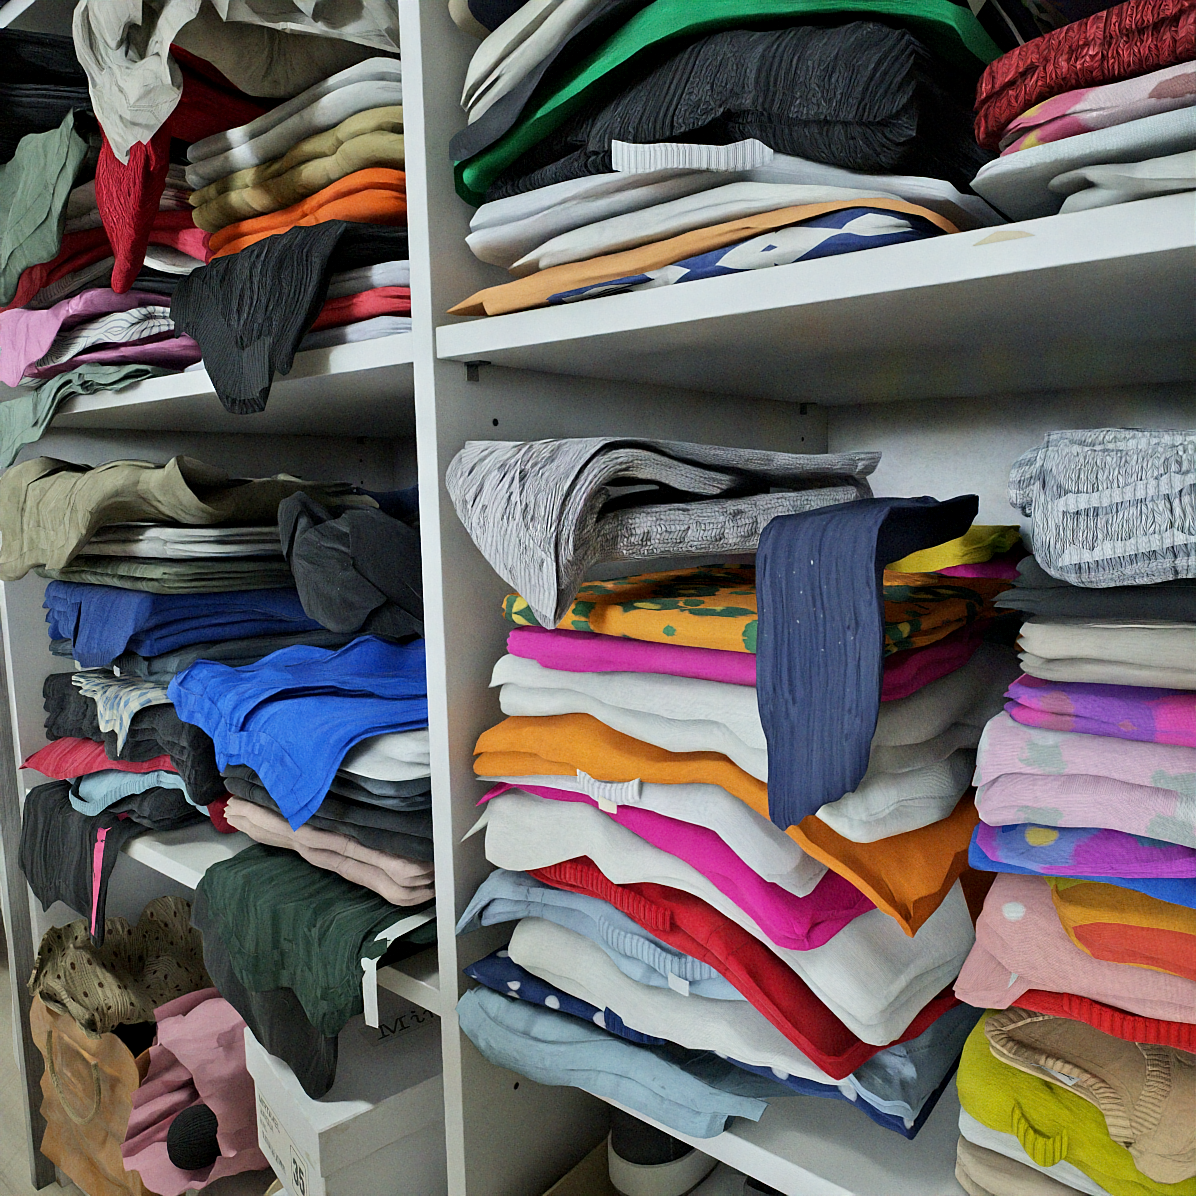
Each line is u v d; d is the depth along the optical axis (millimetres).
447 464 550
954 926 485
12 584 1006
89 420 946
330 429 1169
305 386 671
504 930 614
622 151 419
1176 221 306
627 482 616
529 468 460
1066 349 552
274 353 582
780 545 389
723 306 415
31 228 714
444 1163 695
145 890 1142
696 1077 476
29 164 732
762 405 846
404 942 651
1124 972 372
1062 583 374
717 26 426
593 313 462
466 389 558
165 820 840
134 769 869
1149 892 354
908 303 395
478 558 575
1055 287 367
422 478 553
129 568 820
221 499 843
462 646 569
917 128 408
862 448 937
